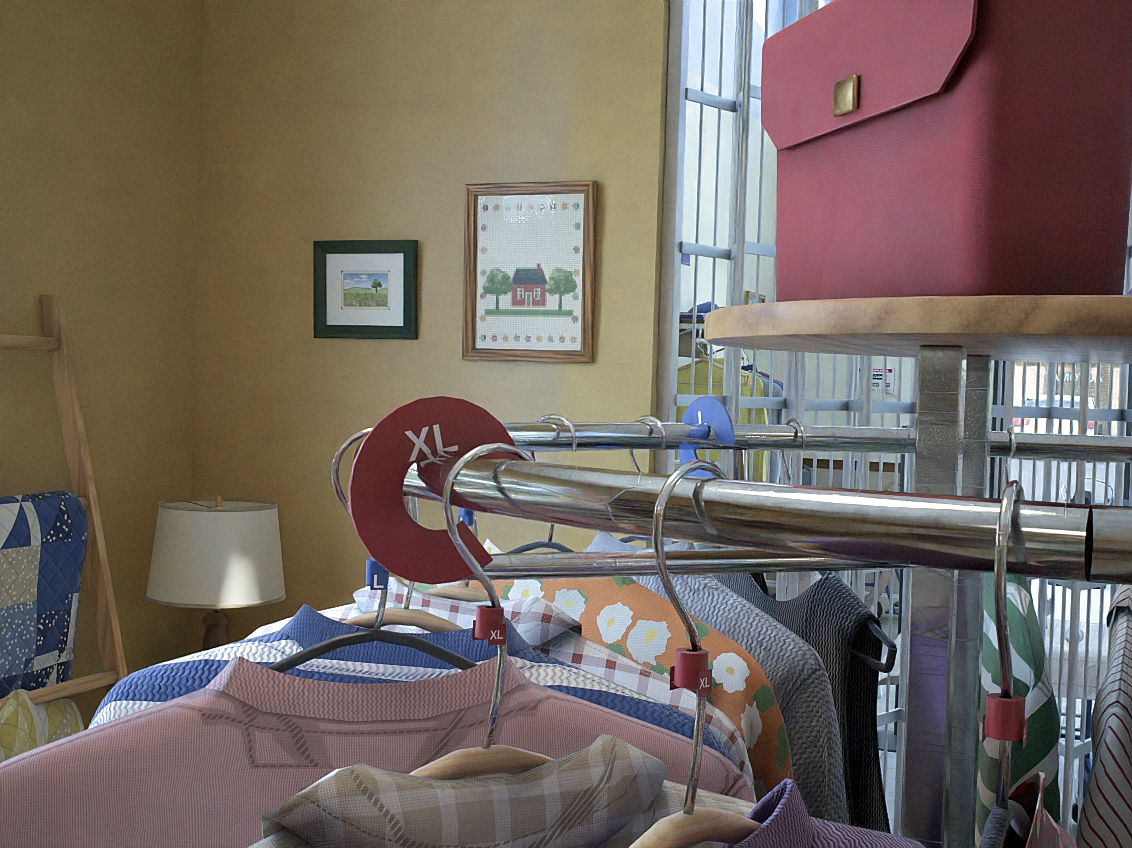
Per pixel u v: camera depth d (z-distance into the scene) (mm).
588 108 2885
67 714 2653
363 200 3093
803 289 855
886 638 1121
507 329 2955
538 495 555
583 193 2870
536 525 2942
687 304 6913
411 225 3047
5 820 680
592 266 2861
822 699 1056
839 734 1058
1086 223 681
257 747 710
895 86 731
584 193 2868
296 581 3173
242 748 708
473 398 2995
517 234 2937
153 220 3117
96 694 3004
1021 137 669
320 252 3109
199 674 964
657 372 2872
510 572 703
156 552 2924
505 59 2956
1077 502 2578
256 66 3197
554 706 760
